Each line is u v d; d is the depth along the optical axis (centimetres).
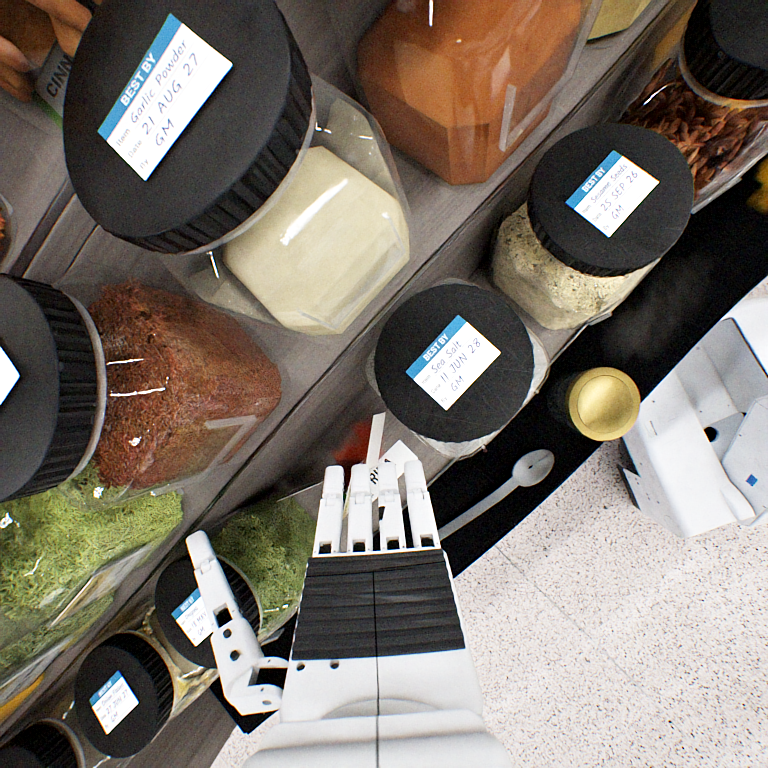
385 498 23.6
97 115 11.7
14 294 12.6
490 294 21.9
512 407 21.5
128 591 32.4
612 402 31.1
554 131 23.0
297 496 43.0
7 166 16.8
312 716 11.0
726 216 37.1
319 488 42.3
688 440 81.4
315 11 17.5
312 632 13.7
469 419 22.1
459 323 22.2
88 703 29.9
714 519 79.7
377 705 10.1
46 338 12.2
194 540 21.4
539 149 23.3
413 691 11.5
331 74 21.2
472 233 27.3
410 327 23.0
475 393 22.1
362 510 22.5
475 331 22.0
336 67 21.0
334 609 14.9
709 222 37.5
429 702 11.2
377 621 14.2
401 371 23.1
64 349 12.5
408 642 13.0
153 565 31.5
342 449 41.7
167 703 29.0
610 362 40.3
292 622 49.8
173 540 30.9
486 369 21.9
